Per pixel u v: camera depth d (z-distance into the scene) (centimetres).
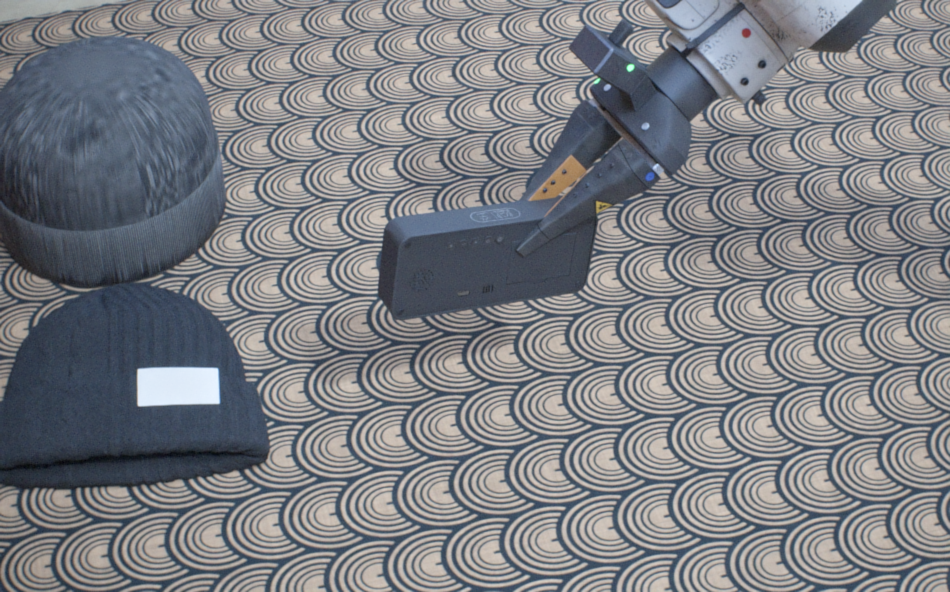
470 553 124.3
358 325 142.2
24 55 171.4
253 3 179.3
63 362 132.5
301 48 172.9
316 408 134.8
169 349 133.6
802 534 126.5
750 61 120.4
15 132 138.4
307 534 125.1
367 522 126.2
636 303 145.3
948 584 123.1
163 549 123.3
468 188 156.3
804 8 111.5
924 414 136.3
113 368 132.0
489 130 163.1
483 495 128.6
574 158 125.5
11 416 128.3
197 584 121.0
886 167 160.9
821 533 126.6
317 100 166.1
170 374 131.0
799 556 124.9
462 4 179.9
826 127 165.3
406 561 123.5
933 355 141.5
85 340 133.5
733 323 143.8
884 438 134.2
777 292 146.9
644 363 139.9
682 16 120.4
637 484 129.9
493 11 179.0
